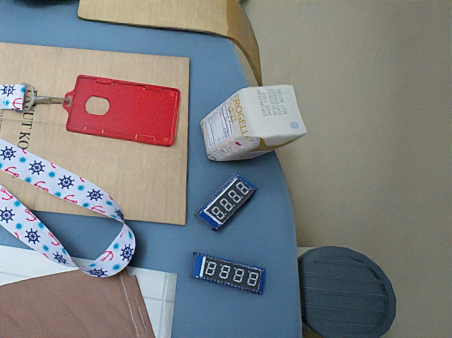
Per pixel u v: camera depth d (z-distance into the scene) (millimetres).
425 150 474
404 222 492
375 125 560
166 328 335
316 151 695
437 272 440
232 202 356
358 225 571
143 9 441
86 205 357
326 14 713
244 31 460
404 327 474
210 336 335
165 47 430
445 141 449
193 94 411
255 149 317
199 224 366
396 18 544
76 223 368
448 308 423
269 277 350
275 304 343
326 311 390
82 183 374
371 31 591
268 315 340
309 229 689
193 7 439
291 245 360
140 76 414
